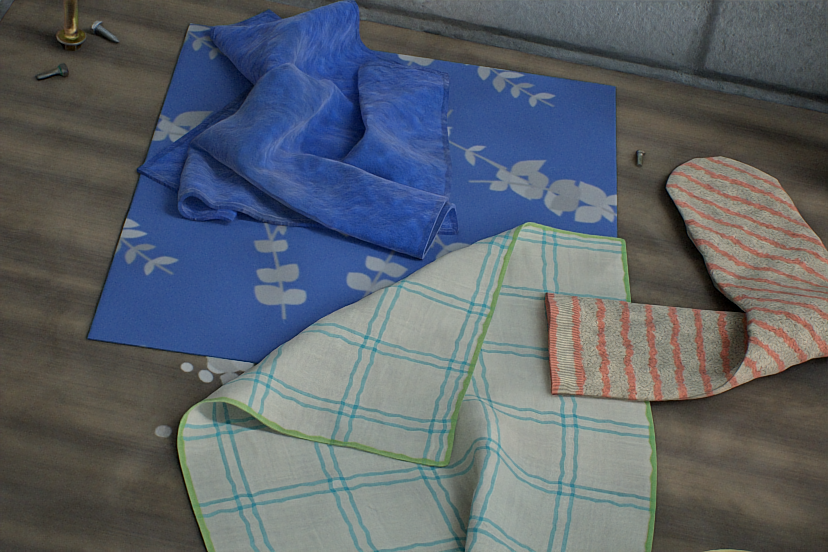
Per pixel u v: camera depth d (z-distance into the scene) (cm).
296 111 113.4
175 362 101.0
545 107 124.3
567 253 112.2
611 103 125.7
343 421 98.7
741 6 126.3
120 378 99.5
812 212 119.2
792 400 105.0
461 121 121.8
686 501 97.8
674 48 129.7
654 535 95.6
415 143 118.4
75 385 98.6
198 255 107.9
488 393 101.6
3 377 98.4
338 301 106.3
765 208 117.0
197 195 109.1
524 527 94.1
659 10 127.8
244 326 103.7
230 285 106.2
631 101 126.5
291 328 104.0
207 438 96.6
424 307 106.1
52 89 119.0
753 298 108.1
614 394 102.4
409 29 130.0
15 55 121.4
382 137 115.7
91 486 93.2
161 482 94.1
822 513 98.4
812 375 106.9
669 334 106.5
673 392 102.8
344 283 107.6
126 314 103.2
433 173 115.9
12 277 104.6
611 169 119.7
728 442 101.6
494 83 125.7
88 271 105.8
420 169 115.6
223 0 129.7
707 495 98.3
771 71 129.5
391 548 92.4
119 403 98.0
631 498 97.2
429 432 98.6
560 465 98.4
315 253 109.4
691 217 115.3
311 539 92.2
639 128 124.1
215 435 96.8
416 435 98.5
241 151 110.9
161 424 97.2
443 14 131.3
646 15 128.3
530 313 107.5
